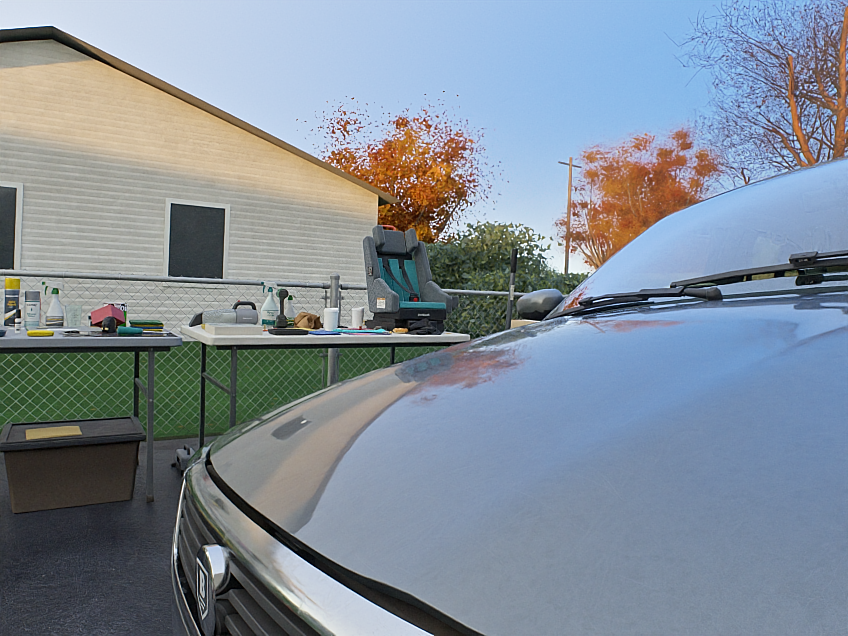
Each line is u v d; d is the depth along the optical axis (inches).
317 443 30.03
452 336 130.62
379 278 136.57
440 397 30.95
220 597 23.04
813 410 18.78
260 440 35.71
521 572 15.09
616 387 25.22
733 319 33.71
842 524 13.28
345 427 30.97
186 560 32.14
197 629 25.93
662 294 52.30
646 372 26.34
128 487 97.17
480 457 21.86
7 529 82.33
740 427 18.69
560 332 42.86
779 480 15.52
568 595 13.93
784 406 19.45
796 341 25.68
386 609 17.26
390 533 19.00
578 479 17.96
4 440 86.98
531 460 20.26
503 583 14.93
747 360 24.48
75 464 92.10
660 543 14.52
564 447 20.42
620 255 83.69
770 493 15.09
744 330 30.25
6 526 83.32
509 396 27.76
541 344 38.96
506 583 14.90
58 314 106.04
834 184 63.37
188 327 120.82
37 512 89.46
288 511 23.44
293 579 18.96
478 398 28.80
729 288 49.40
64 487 91.63
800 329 28.06
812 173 78.01
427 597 15.30
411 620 16.29
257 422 43.46
